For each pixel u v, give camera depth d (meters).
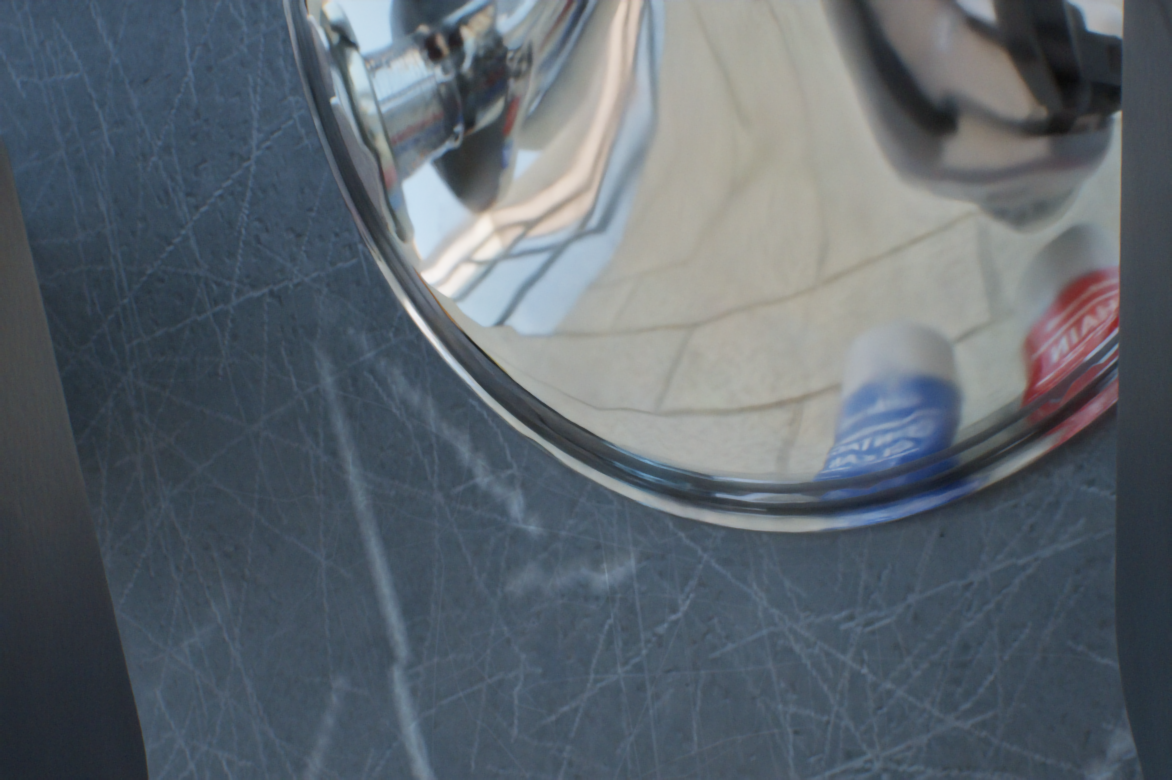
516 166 0.224
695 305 0.219
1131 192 0.092
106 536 0.260
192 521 0.256
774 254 0.215
